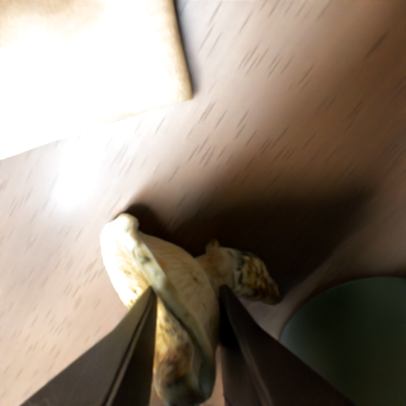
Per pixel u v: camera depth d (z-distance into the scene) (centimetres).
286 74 9.6
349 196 11.5
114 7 7.5
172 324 10.4
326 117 10.2
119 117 9.6
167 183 11.1
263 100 10.0
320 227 12.0
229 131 10.4
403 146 10.7
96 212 11.6
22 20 8.0
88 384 5.7
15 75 8.4
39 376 15.4
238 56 9.4
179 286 8.1
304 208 11.7
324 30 9.2
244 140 10.5
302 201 11.5
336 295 12.4
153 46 7.8
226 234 12.1
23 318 13.8
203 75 9.6
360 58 9.5
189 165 10.9
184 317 7.4
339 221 11.9
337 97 10.0
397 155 10.8
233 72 9.6
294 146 10.6
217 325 8.9
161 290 7.5
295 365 6.3
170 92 8.2
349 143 10.6
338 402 5.4
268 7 8.9
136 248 7.9
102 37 7.7
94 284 13.1
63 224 11.8
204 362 7.6
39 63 8.3
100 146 10.5
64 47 8.0
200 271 9.7
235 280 10.7
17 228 11.9
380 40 9.3
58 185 11.1
